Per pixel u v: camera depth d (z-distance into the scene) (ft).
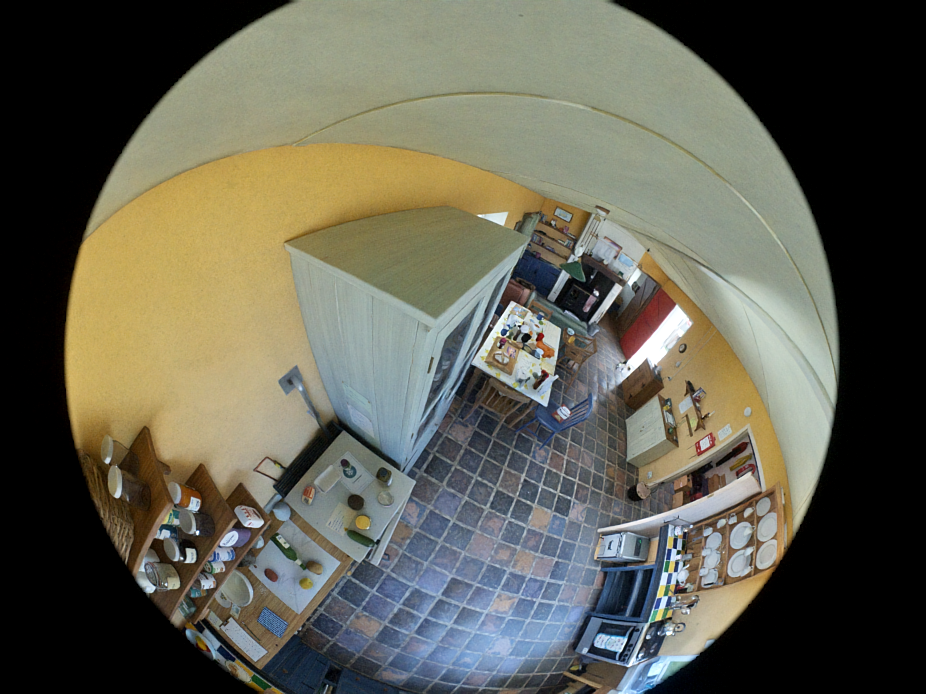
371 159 1.590
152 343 0.525
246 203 0.865
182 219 0.452
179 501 0.574
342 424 3.969
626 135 0.384
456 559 4.795
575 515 6.261
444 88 0.418
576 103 0.329
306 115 0.460
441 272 1.491
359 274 1.254
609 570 4.151
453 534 5.356
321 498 2.688
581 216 13.091
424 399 2.288
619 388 12.077
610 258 10.928
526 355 7.767
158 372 0.612
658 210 1.308
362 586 3.567
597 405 10.514
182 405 0.890
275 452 2.428
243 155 0.581
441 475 6.628
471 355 4.804
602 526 5.935
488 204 5.053
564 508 6.440
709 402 5.233
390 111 0.622
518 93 0.386
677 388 7.931
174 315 0.681
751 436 2.212
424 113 0.706
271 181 0.931
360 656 1.614
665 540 3.025
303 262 1.468
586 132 0.541
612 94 0.188
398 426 2.390
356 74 0.251
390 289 1.214
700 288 4.744
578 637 2.346
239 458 1.728
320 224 1.636
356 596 3.267
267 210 1.067
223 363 1.289
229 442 1.538
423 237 1.919
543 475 7.304
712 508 2.227
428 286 1.324
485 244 2.201
